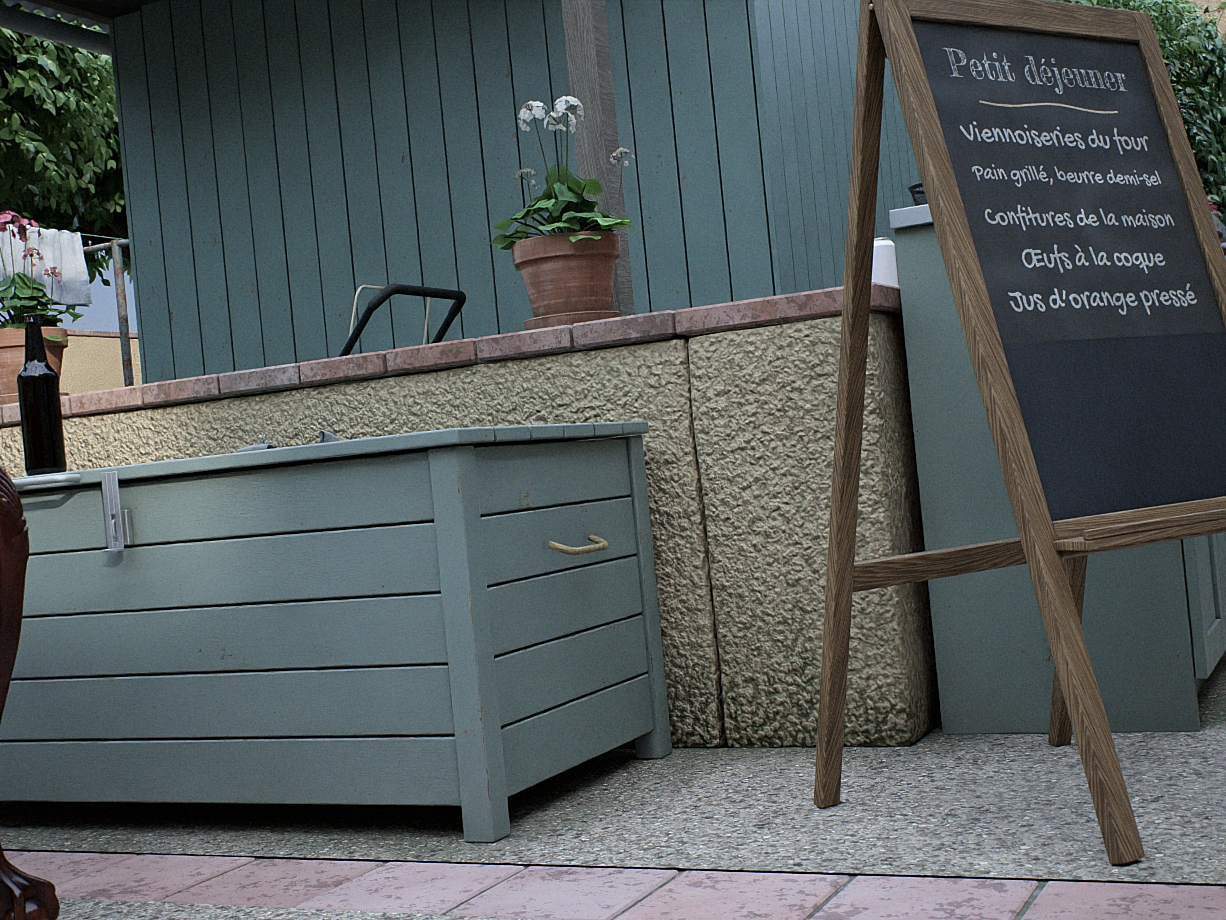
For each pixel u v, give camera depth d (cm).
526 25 446.5
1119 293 210.6
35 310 365.8
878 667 265.5
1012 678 265.6
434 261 462.5
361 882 207.3
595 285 300.8
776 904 179.2
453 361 298.0
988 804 217.3
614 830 223.1
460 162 457.4
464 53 455.5
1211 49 892.1
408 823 240.8
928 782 234.8
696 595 279.8
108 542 248.5
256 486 239.0
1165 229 220.0
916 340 270.7
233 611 241.8
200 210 499.9
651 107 430.5
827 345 267.2
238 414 322.9
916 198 277.7
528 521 240.4
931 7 205.7
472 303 457.4
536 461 244.3
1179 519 194.3
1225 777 219.9
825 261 451.7
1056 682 250.6
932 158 197.3
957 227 196.1
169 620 247.4
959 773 239.0
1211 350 217.7
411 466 226.7
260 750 240.5
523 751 233.0
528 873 203.7
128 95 511.1
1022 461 190.3
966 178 200.8
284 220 485.7
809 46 455.9
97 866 231.8
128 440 335.8
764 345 272.2
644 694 271.2
